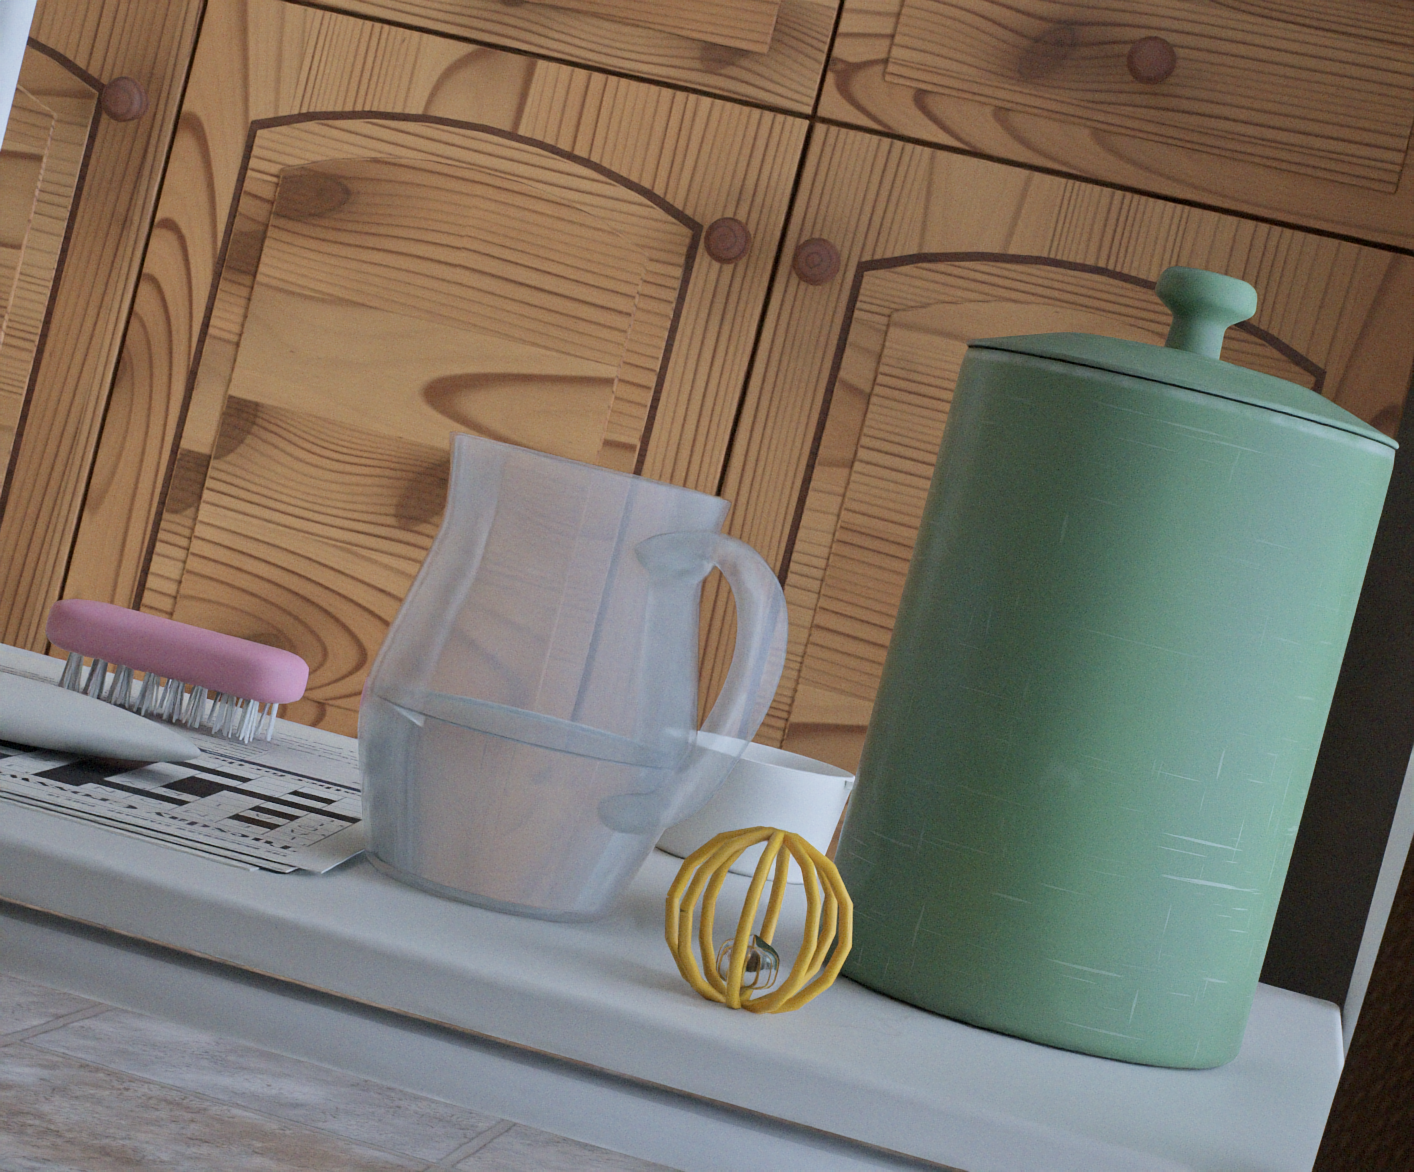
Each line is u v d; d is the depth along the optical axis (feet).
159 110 7.675
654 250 7.442
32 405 7.733
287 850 2.489
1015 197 7.294
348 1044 2.264
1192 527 2.478
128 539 7.687
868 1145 6.829
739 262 7.412
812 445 7.379
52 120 7.709
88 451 7.706
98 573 7.701
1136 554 2.481
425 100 7.552
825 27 7.376
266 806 2.699
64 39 7.720
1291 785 2.567
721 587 7.419
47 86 7.720
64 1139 5.271
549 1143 6.109
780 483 7.394
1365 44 7.141
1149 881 2.497
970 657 2.534
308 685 7.587
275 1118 5.771
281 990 2.287
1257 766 2.525
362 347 7.565
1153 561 2.480
